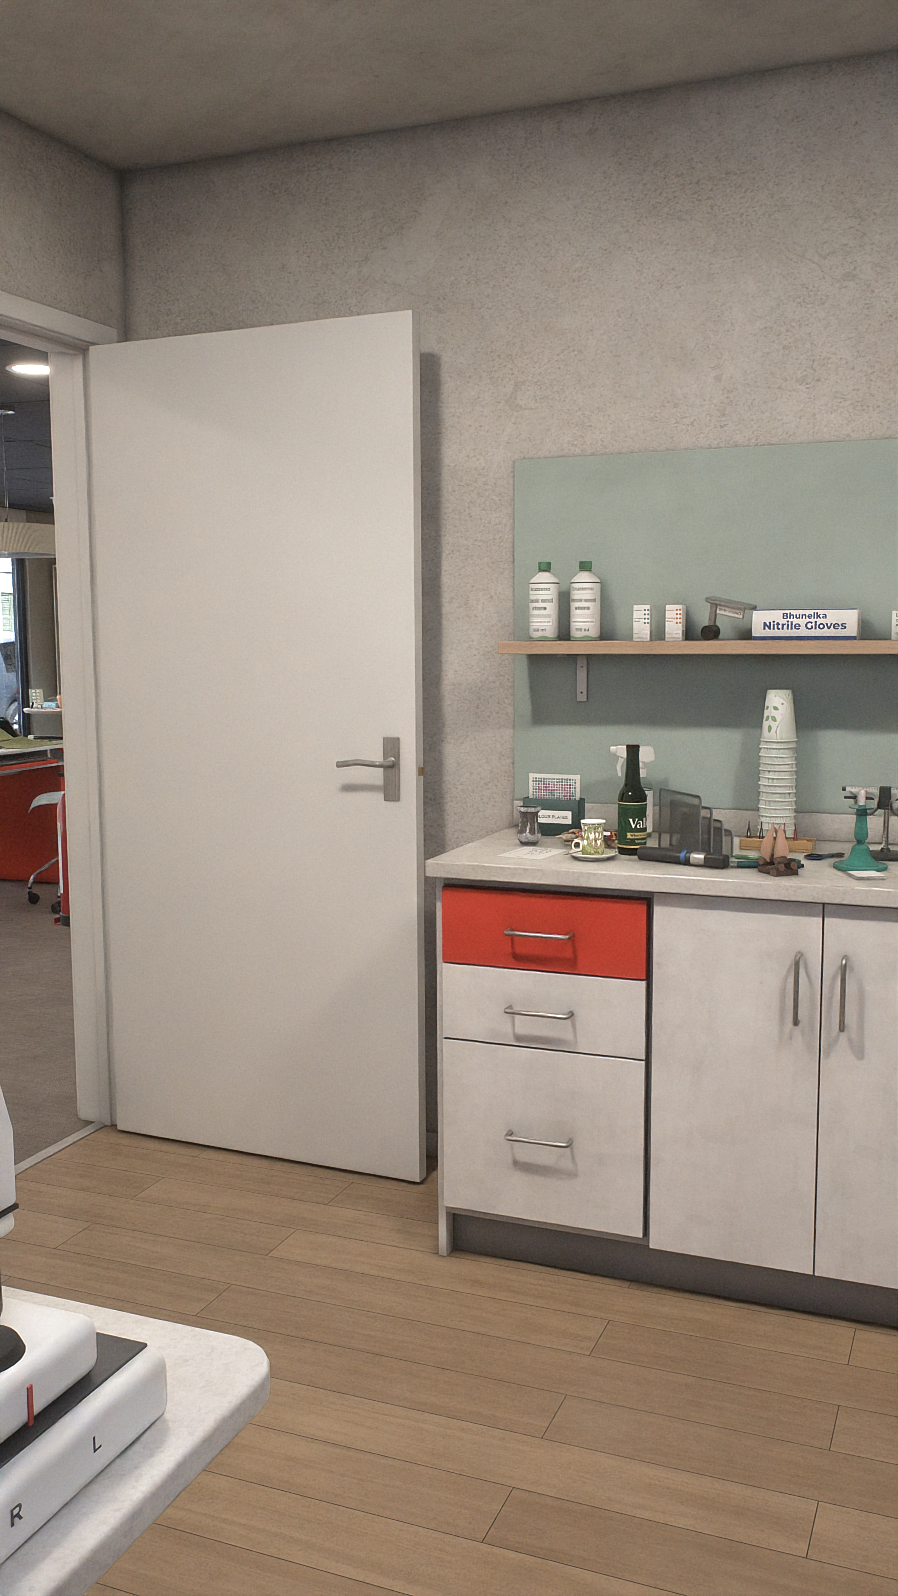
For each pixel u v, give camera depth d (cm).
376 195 325.4
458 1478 214.6
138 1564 195.1
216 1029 348.0
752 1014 258.2
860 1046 251.3
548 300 312.6
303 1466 217.9
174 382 332.0
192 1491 211.7
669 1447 222.4
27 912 656.0
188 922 347.9
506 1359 249.7
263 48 277.0
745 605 290.3
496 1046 279.0
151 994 355.2
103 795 359.9
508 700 327.1
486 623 327.0
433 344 324.2
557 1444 223.4
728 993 259.5
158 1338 109.3
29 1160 345.0
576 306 310.3
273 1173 336.6
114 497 342.9
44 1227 306.6
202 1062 350.9
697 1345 254.2
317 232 332.2
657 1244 270.6
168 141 328.9
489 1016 278.8
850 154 285.1
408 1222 308.1
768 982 256.4
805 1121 256.7
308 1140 340.2
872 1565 194.0
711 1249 266.5
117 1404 92.3
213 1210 315.1
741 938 257.4
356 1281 280.1
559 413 314.6
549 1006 273.6
